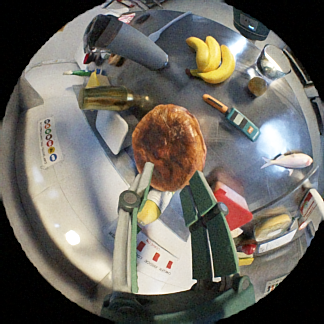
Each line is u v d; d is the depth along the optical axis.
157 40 0.172
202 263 0.058
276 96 0.103
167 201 0.327
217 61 0.132
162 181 0.248
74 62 0.514
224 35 0.082
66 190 0.211
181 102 0.254
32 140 0.136
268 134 0.162
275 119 0.133
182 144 0.177
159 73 0.238
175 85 0.238
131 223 0.063
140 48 0.117
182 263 0.302
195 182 0.139
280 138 0.140
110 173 0.368
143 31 0.156
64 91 0.330
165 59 0.189
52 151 0.213
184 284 0.214
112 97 0.196
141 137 0.247
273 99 0.114
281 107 0.106
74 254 0.113
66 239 0.126
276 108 0.119
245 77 0.135
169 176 0.230
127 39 0.079
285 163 0.136
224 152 0.251
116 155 0.412
